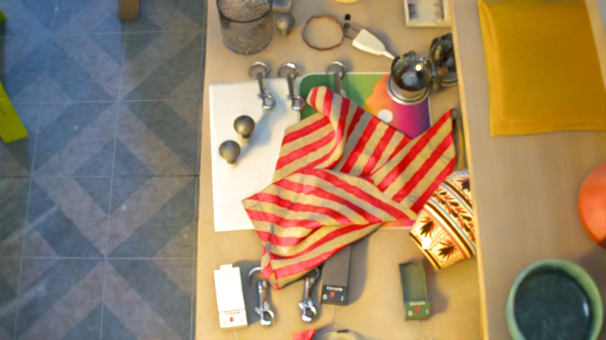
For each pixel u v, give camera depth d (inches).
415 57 48.60
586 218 27.17
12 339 74.51
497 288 26.56
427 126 48.32
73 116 84.38
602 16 15.95
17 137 82.89
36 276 77.15
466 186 42.02
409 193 45.95
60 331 74.92
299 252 44.70
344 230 44.70
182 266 77.68
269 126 48.38
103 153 82.60
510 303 25.25
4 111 79.30
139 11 89.13
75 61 87.18
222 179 46.98
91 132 83.59
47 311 75.71
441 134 47.48
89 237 78.85
